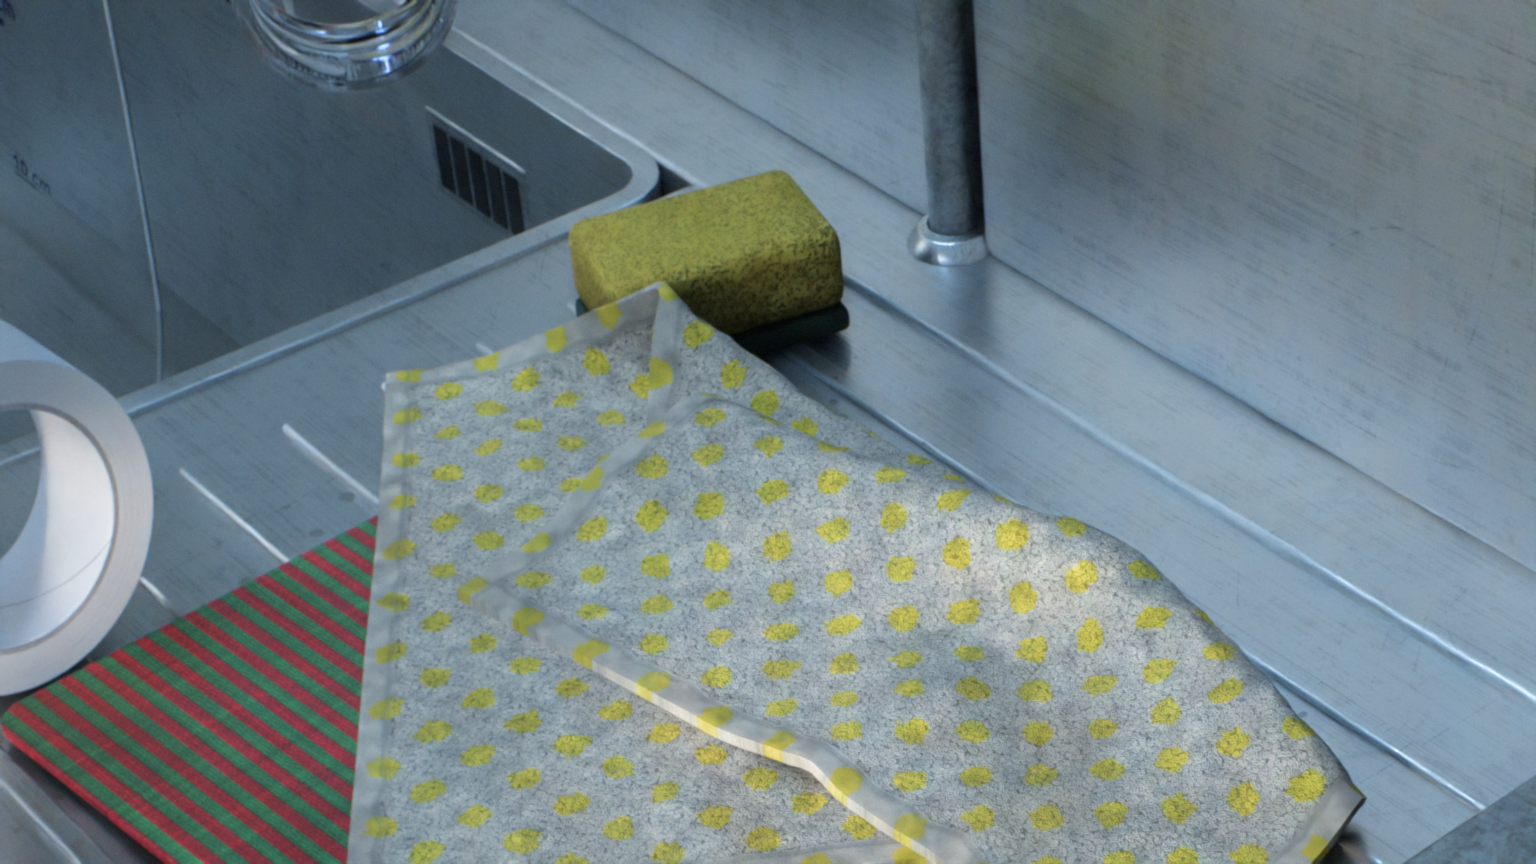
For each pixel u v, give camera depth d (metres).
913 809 1.047
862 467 1.176
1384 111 1.132
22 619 1.137
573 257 1.304
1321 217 1.179
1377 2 1.115
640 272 1.269
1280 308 1.217
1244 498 1.205
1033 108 1.295
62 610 1.137
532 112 1.491
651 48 1.515
